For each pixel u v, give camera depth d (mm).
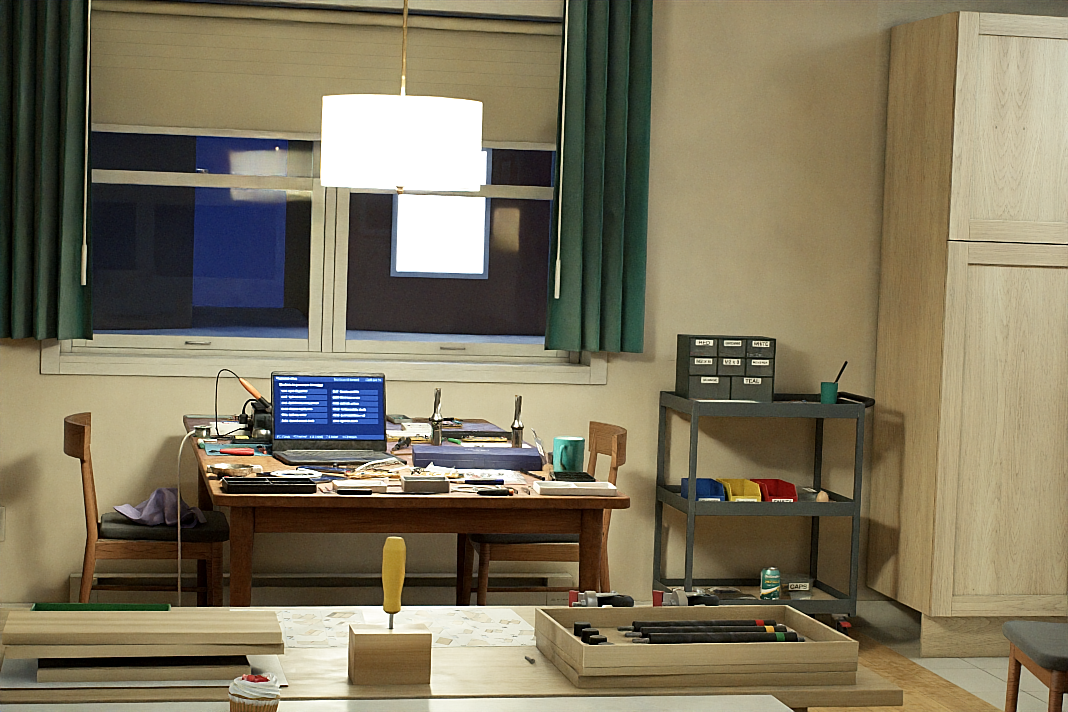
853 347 7319
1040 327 6821
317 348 7102
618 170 6973
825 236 7270
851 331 7313
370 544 7015
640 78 6983
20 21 6520
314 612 3271
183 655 2746
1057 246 6805
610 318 7021
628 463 7180
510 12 6982
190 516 6221
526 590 6739
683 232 7164
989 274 6772
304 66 6956
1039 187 6787
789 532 7316
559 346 7037
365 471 5276
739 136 7182
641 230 6993
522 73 7110
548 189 7229
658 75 7109
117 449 6823
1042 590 6885
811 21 7207
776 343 7260
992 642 6923
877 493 7296
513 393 7081
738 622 3046
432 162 4995
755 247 7221
